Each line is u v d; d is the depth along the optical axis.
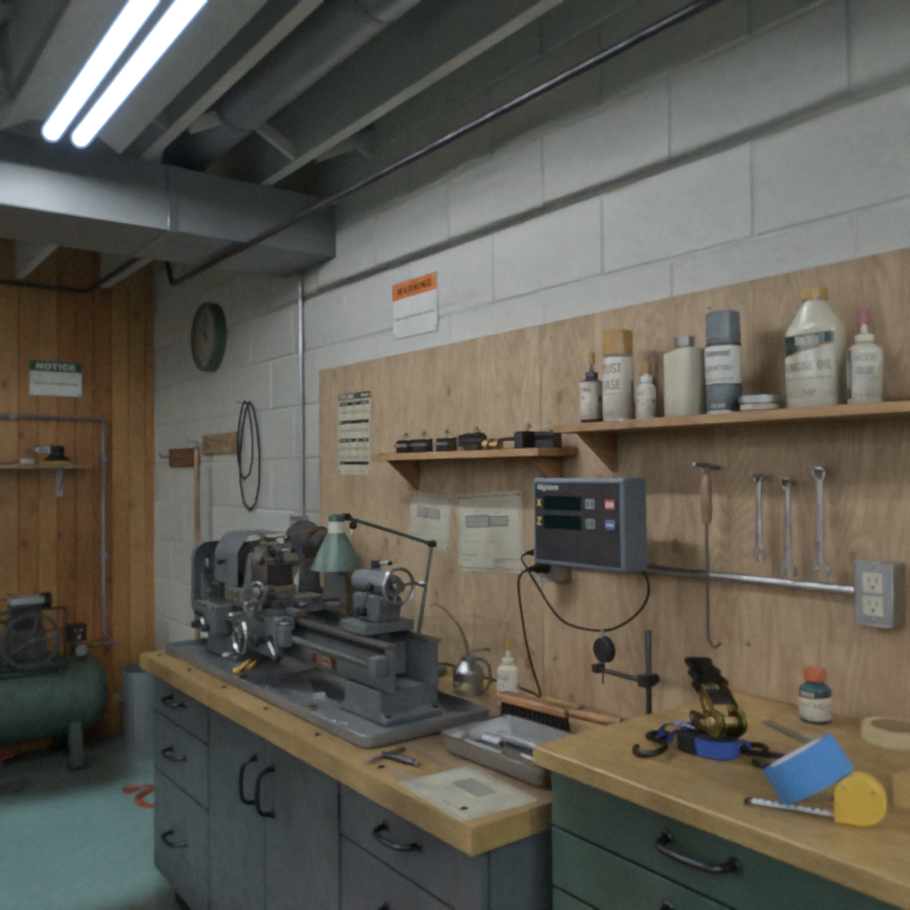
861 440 1.508
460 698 2.029
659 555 1.865
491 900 1.401
